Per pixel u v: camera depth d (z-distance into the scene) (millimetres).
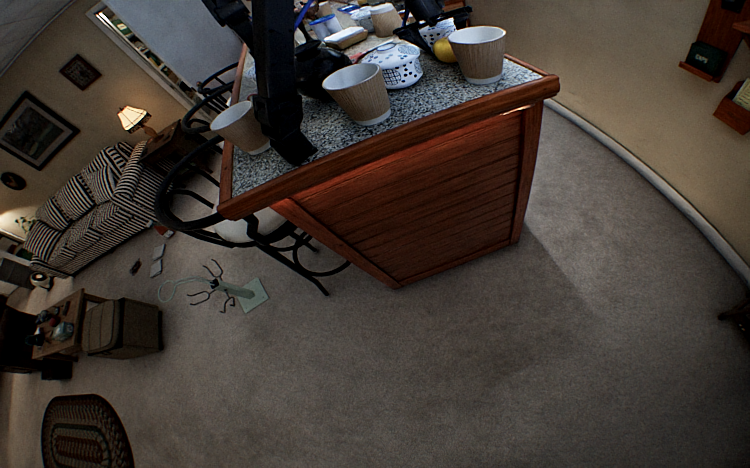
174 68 1503
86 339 1338
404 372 1145
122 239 2379
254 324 1512
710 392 616
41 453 1237
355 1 1786
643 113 1049
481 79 486
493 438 858
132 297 1997
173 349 1569
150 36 1277
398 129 481
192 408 1280
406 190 725
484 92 481
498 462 783
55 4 966
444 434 926
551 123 1680
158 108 2265
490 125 600
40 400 1657
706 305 823
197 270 1906
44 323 1612
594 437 718
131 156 2263
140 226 2326
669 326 856
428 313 1276
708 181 861
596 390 837
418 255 1120
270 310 1536
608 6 801
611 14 822
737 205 745
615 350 902
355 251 910
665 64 764
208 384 1355
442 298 1297
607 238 1181
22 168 2012
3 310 1833
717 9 414
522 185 848
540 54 1479
